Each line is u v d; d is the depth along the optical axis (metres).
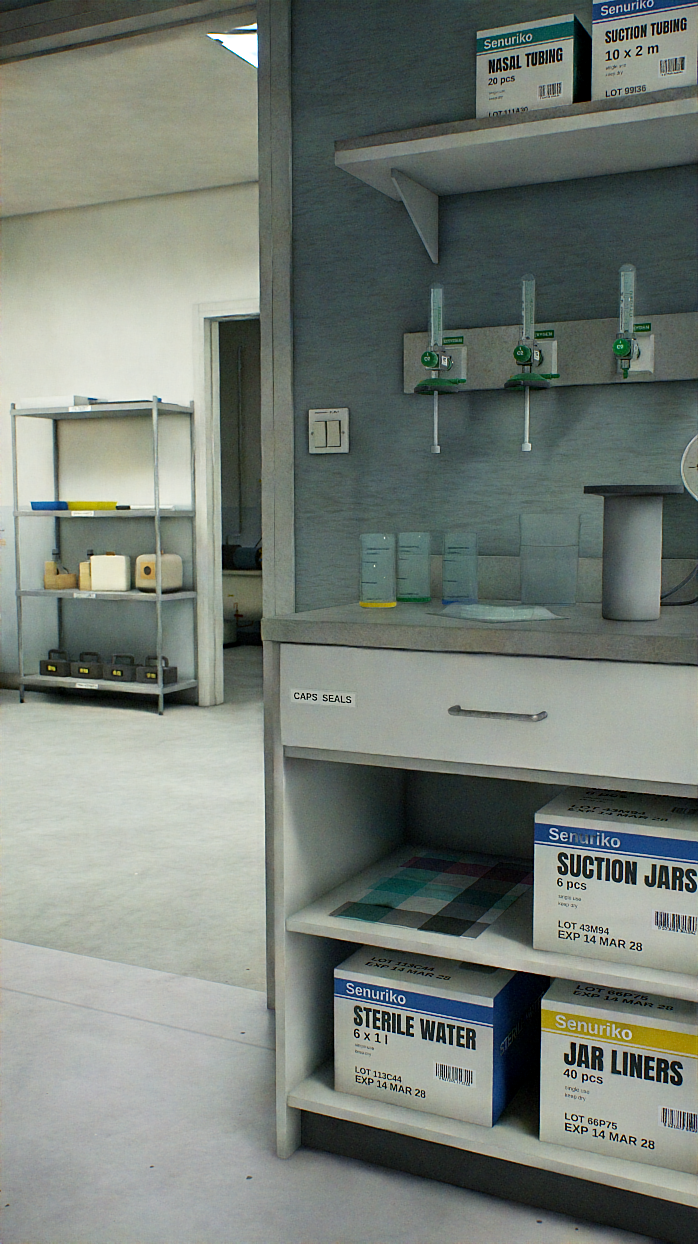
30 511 6.306
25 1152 1.927
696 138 1.832
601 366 2.049
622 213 2.028
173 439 6.295
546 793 2.163
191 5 2.352
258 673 7.620
